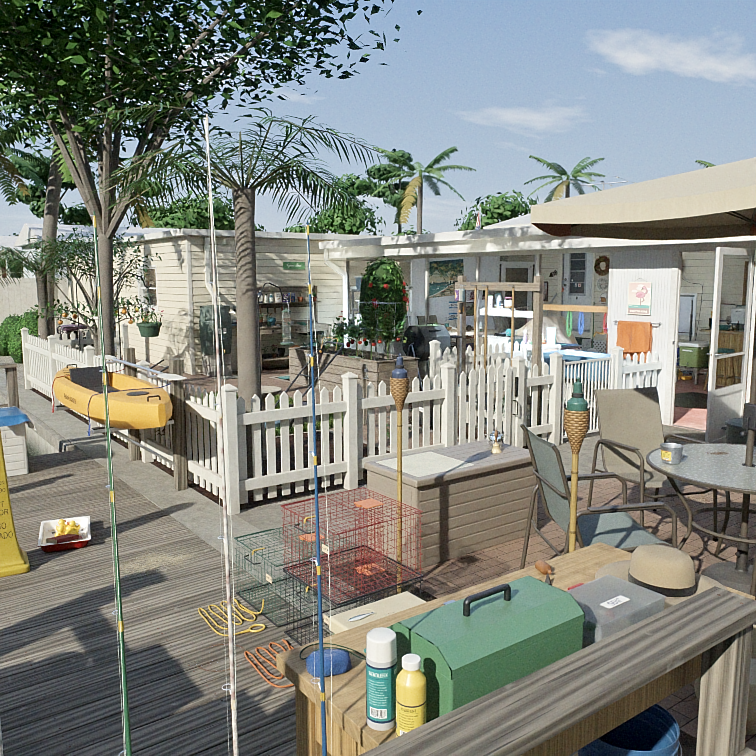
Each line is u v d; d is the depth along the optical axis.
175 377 5.667
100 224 8.351
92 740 2.824
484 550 4.759
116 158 8.414
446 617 1.596
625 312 9.072
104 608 3.958
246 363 5.863
